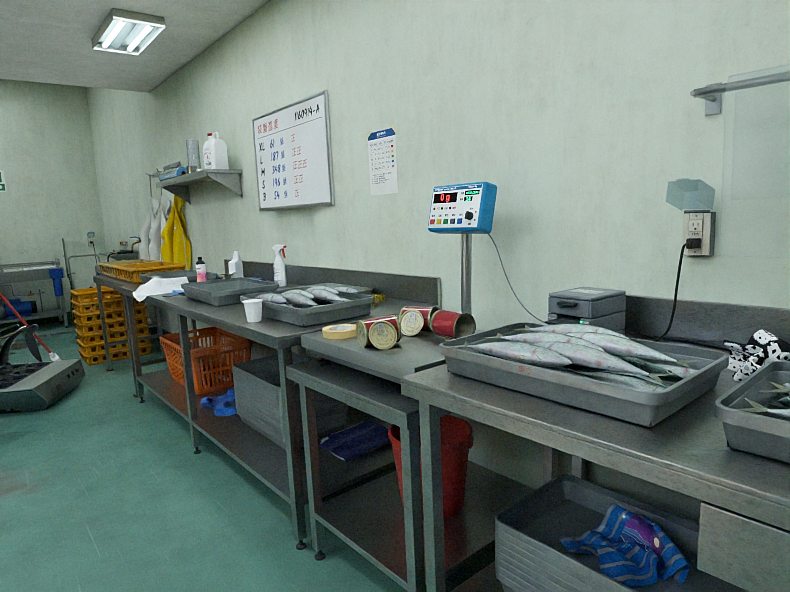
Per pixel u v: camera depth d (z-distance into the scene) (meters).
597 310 1.485
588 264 1.749
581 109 1.693
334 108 2.746
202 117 4.141
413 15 2.215
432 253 2.323
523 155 1.889
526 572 1.341
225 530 2.150
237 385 2.703
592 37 1.631
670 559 1.250
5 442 3.149
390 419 1.403
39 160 7.015
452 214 1.848
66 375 3.995
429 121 2.228
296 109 3.005
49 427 3.365
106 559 1.988
